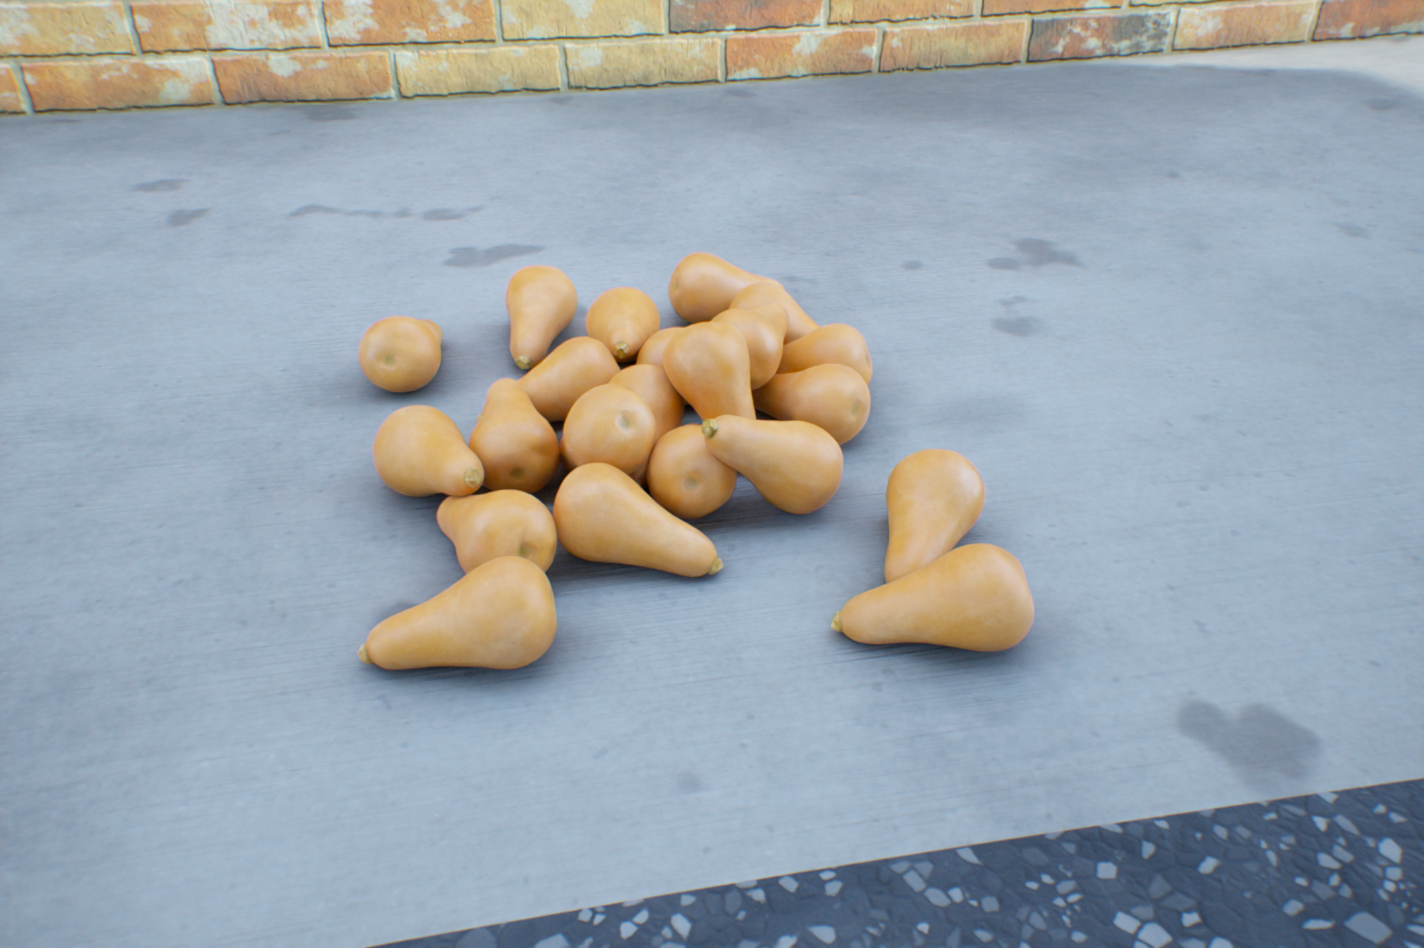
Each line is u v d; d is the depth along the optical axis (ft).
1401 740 2.220
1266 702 2.300
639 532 2.563
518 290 3.532
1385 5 6.660
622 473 2.625
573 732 2.230
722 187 4.827
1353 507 2.859
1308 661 2.399
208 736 2.231
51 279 4.030
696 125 5.557
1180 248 4.235
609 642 2.446
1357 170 4.909
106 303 3.869
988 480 2.963
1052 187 4.792
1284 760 2.175
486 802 2.089
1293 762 2.171
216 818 2.067
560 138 5.391
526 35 5.848
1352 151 5.115
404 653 2.316
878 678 2.353
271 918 1.896
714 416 2.921
